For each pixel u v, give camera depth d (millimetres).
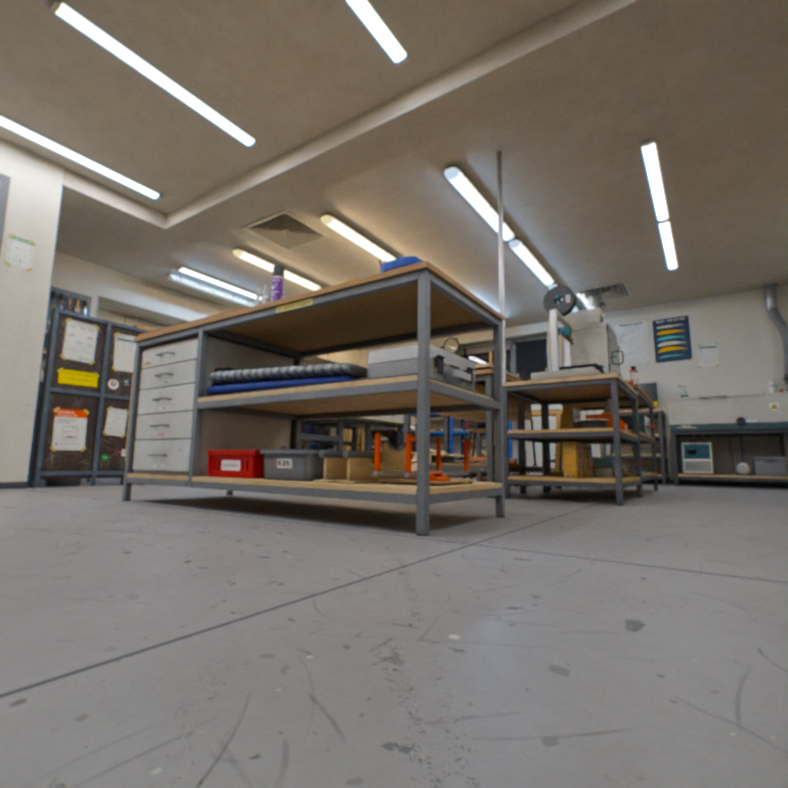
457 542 1294
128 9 2268
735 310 5808
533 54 2322
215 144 3231
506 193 3763
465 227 4316
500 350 2007
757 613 707
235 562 1001
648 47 2273
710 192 3705
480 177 3558
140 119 3004
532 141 3152
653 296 5996
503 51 2394
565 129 3034
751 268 5107
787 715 416
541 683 470
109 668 488
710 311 5956
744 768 342
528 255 4702
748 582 896
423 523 1397
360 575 904
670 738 378
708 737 381
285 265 5220
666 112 2875
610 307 6439
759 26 2305
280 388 1831
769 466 4908
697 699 443
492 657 531
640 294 5933
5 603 698
